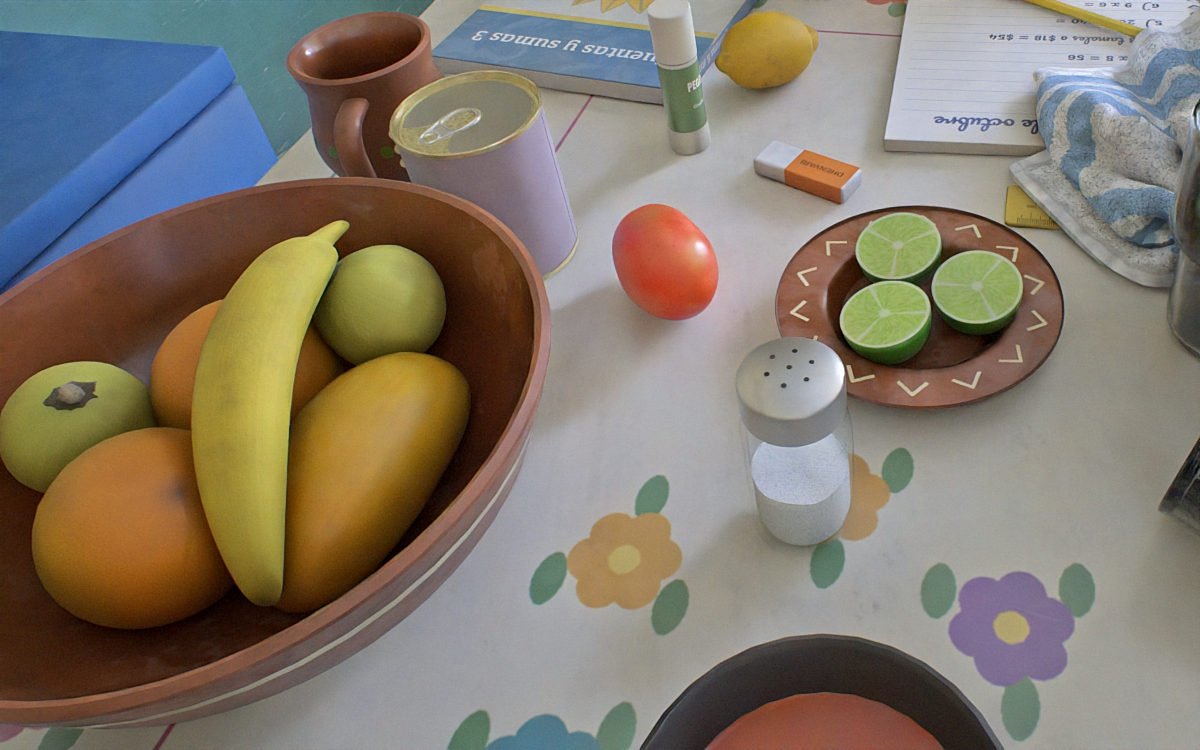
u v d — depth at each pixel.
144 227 0.479
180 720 0.341
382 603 0.342
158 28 1.348
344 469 0.397
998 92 0.650
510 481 0.395
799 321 0.504
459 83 0.547
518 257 0.445
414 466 0.411
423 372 0.433
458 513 0.350
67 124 0.936
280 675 0.335
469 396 0.451
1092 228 0.554
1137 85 0.639
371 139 0.571
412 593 0.358
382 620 0.354
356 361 0.458
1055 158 0.590
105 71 1.002
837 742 0.330
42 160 0.895
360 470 0.398
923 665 0.324
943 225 0.549
